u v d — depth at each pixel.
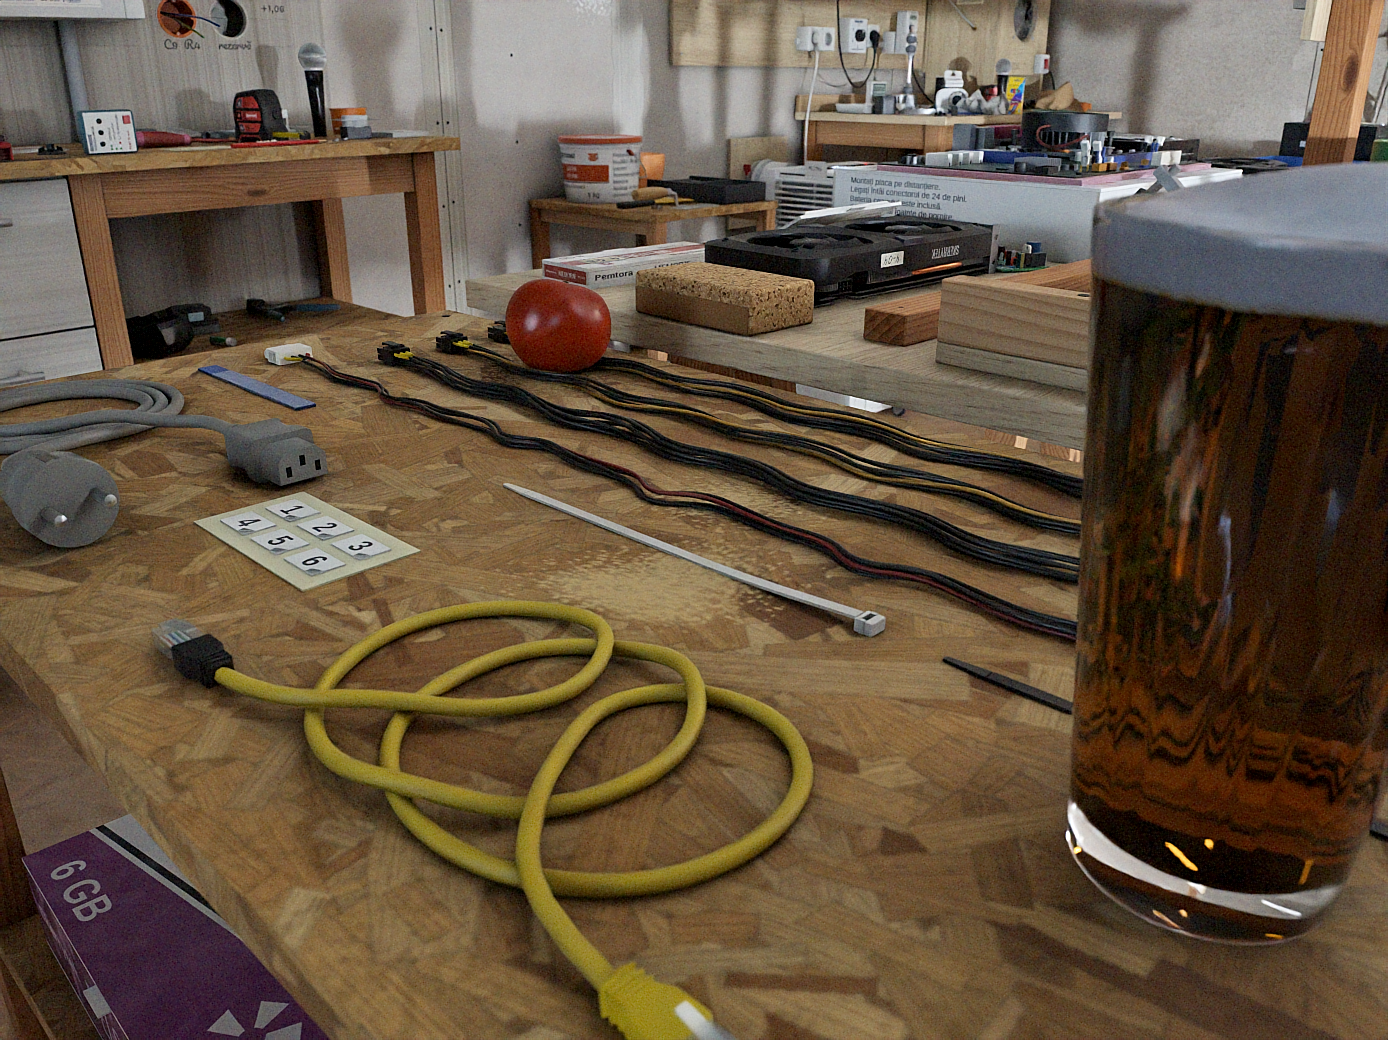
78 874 0.656
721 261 0.806
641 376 0.680
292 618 0.377
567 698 0.325
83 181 1.584
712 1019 0.217
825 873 0.258
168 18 2.024
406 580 0.406
